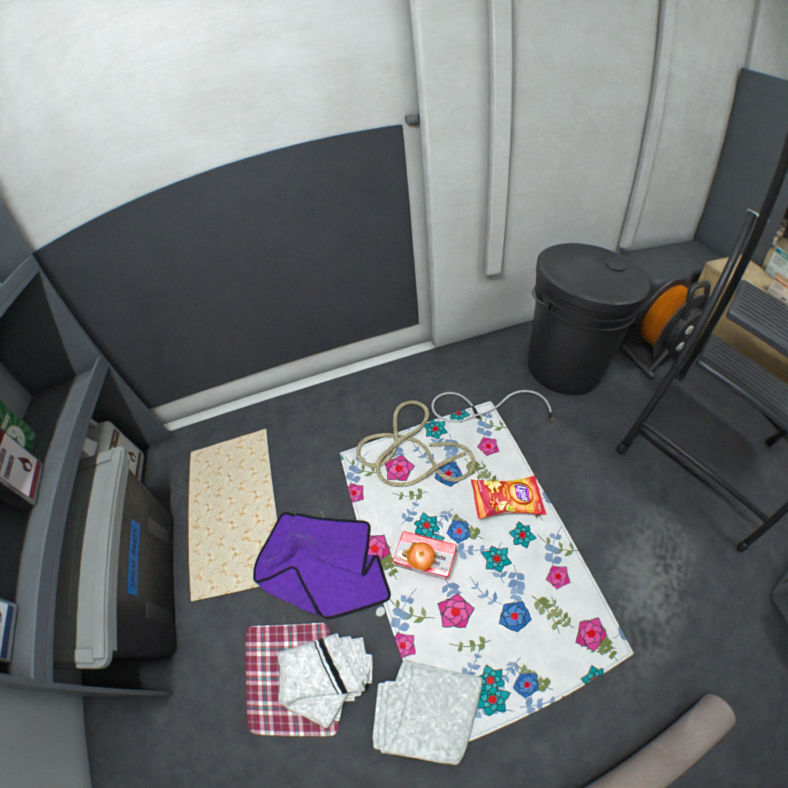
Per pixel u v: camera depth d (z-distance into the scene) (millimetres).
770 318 533
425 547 700
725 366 752
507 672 583
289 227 834
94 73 410
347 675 572
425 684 568
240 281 890
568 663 573
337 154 740
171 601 705
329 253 923
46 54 327
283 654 613
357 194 829
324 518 859
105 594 480
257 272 890
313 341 1117
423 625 671
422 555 688
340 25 528
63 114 434
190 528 856
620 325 813
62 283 680
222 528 854
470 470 901
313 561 785
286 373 1179
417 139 771
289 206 795
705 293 867
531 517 807
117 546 565
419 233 969
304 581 753
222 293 894
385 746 479
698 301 876
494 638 635
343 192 814
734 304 570
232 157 668
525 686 558
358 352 1219
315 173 757
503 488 822
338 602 717
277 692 583
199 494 926
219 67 518
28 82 344
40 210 542
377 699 567
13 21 241
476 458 935
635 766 353
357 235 911
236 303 931
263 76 564
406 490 894
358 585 741
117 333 845
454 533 805
